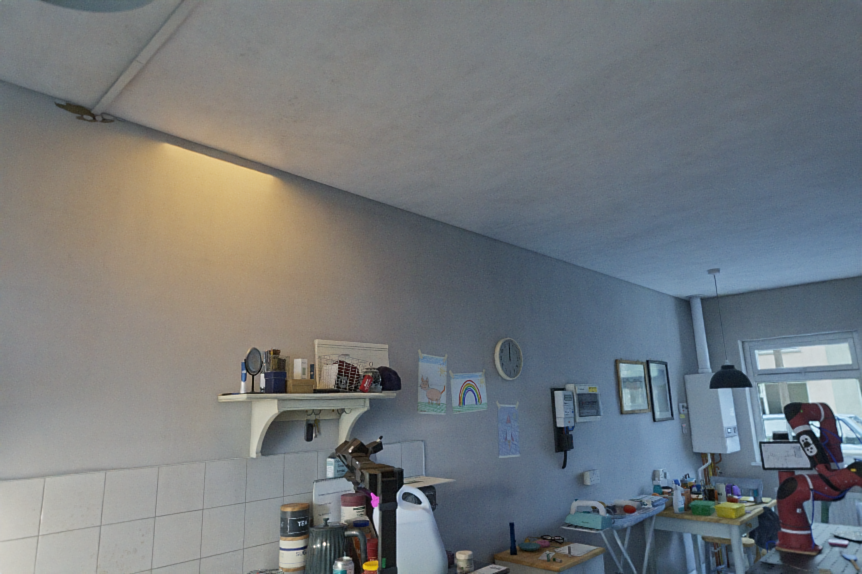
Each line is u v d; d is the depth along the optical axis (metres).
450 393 2.886
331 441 2.306
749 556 4.243
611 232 3.365
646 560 3.493
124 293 1.822
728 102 1.932
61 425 1.637
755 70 1.749
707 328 5.644
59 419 1.636
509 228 3.226
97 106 1.802
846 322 4.861
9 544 1.503
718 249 3.829
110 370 1.754
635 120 2.032
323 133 2.053
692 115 2.011
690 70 1.736
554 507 3.395
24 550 1.524
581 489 3.654
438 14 1.452
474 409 3.003
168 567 1.774
